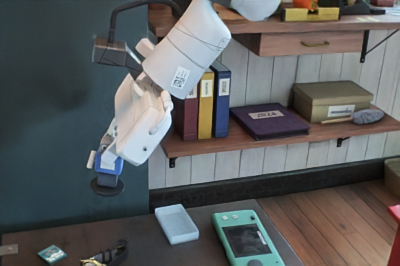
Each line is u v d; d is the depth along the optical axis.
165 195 2.148
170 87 0.663
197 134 1.831
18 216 0.902
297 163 2.324
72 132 0.867
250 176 2.266
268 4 0.632
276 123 1.926
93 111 0.862
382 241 2.050
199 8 0.637
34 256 0.790
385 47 2.205
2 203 0.881
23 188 0.882
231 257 0.789
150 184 2.123
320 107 1.997
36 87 0.813
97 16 0.796
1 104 0.806
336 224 2.153
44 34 0.781
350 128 1.982
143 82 0.714
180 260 0.802
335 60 2.150
